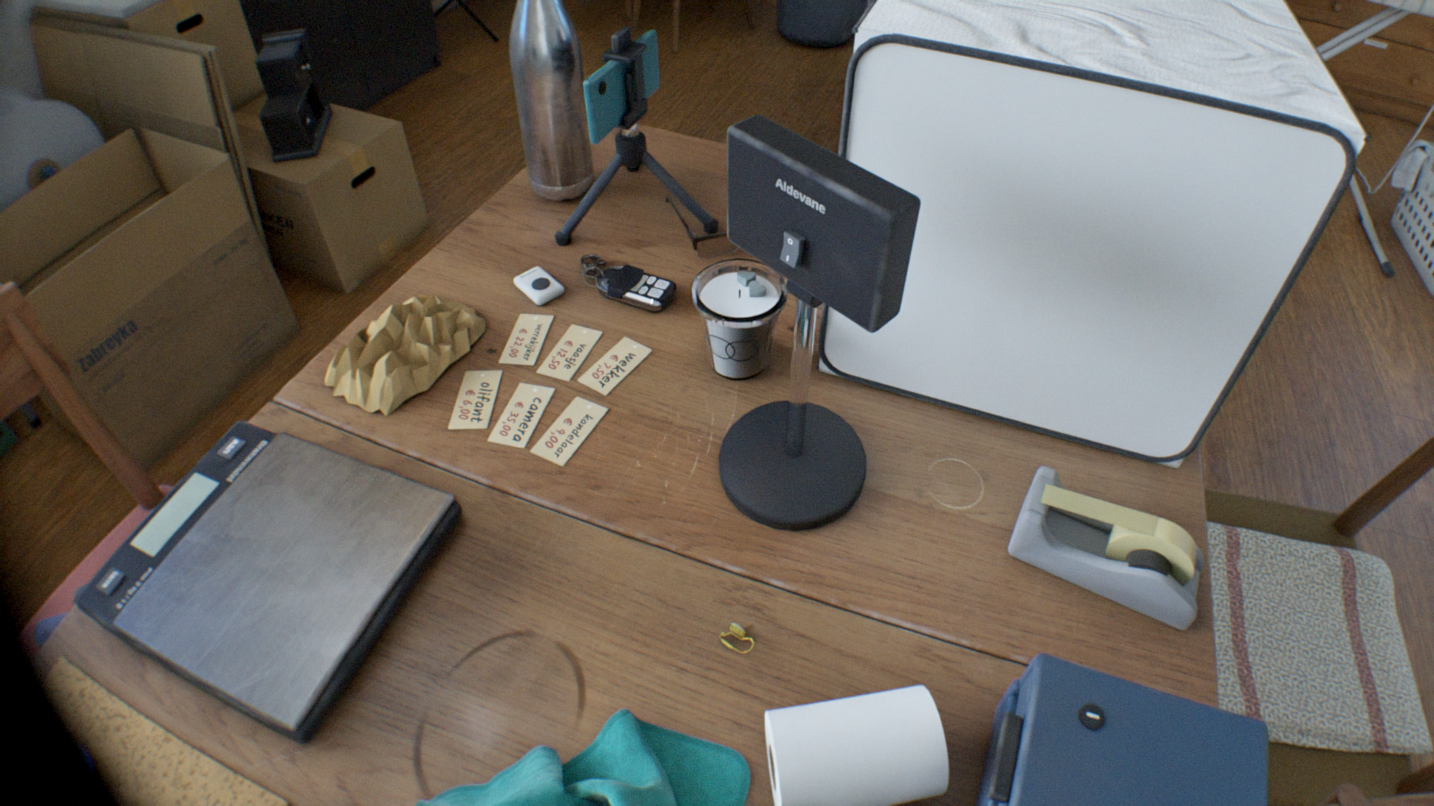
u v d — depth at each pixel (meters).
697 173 1.015
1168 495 0.661
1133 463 0.687
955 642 0.551
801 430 0.624
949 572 0.593
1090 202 0.556
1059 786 0.387
